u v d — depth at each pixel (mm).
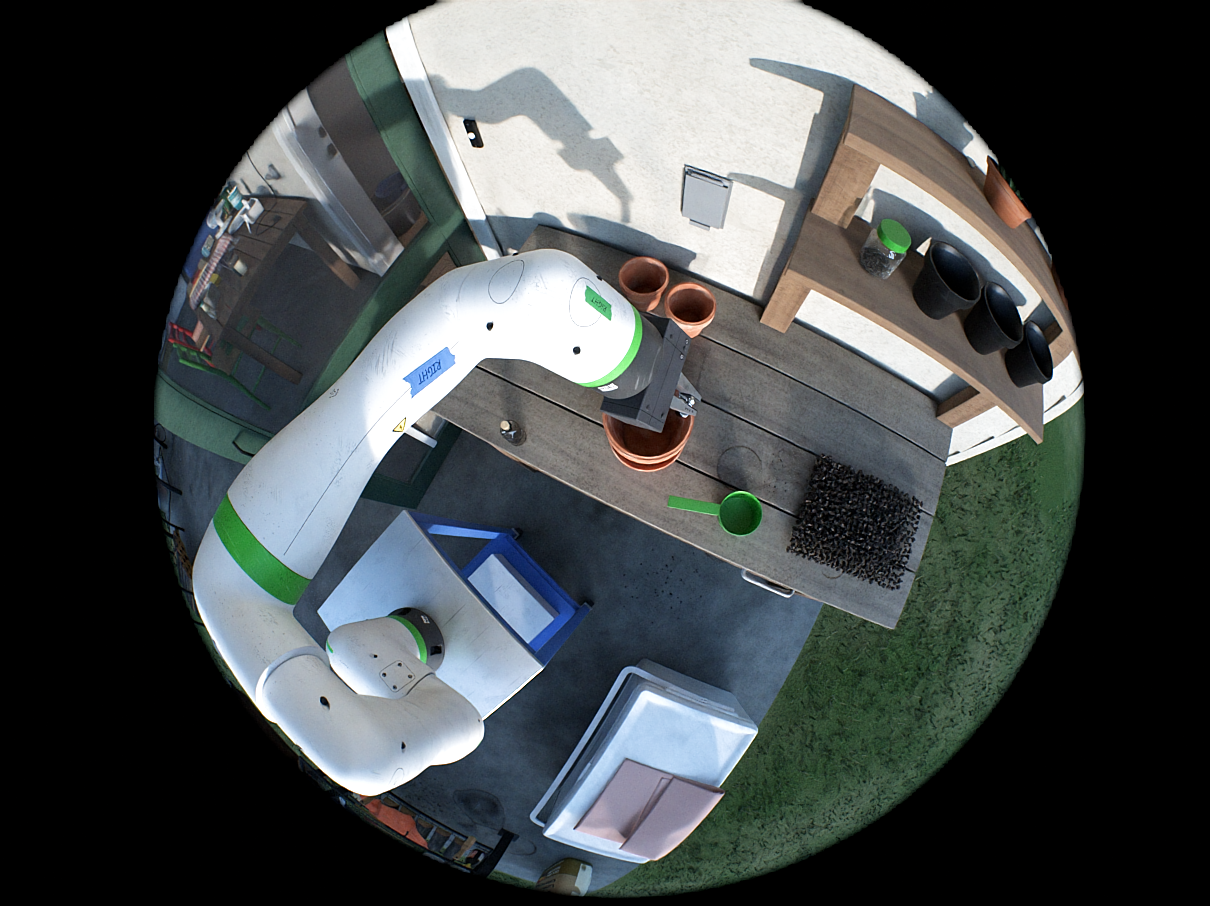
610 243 1040
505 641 769
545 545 1724
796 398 901
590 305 364
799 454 870
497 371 948
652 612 1637
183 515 1818
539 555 1715
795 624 1587
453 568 829
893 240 469
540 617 1349
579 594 1668
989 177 253
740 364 927
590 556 1706
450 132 813
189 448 1954
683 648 1591
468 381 946
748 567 817
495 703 734
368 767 190
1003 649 1393
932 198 456
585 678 1574
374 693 514
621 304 408
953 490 1681
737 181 669
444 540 1744
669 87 527
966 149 308
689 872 1202
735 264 890
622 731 1146
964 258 455
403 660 574
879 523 804
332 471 318
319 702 212
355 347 1031
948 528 1640
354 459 339
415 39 480
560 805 1115
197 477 1887
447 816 1350
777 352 931
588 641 1616
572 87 591
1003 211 265
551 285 332
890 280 549
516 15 424
